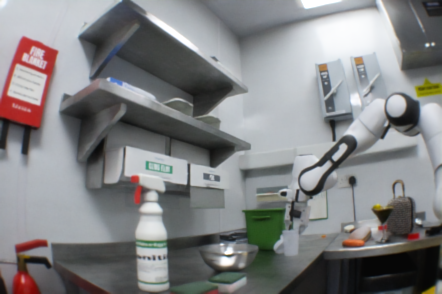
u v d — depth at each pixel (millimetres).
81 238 811
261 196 1786
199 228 1434
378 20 1645
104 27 866
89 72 947
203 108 1505
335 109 1631
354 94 1684
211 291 503
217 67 1250
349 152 772
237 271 756
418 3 1246
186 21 1607
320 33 1903
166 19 1426
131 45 1012
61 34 820
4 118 589
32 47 668
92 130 827
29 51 659
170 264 866
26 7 655
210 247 881
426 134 578
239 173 1933
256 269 790
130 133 956
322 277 1530
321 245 1151
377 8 1615
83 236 821
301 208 977
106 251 872
